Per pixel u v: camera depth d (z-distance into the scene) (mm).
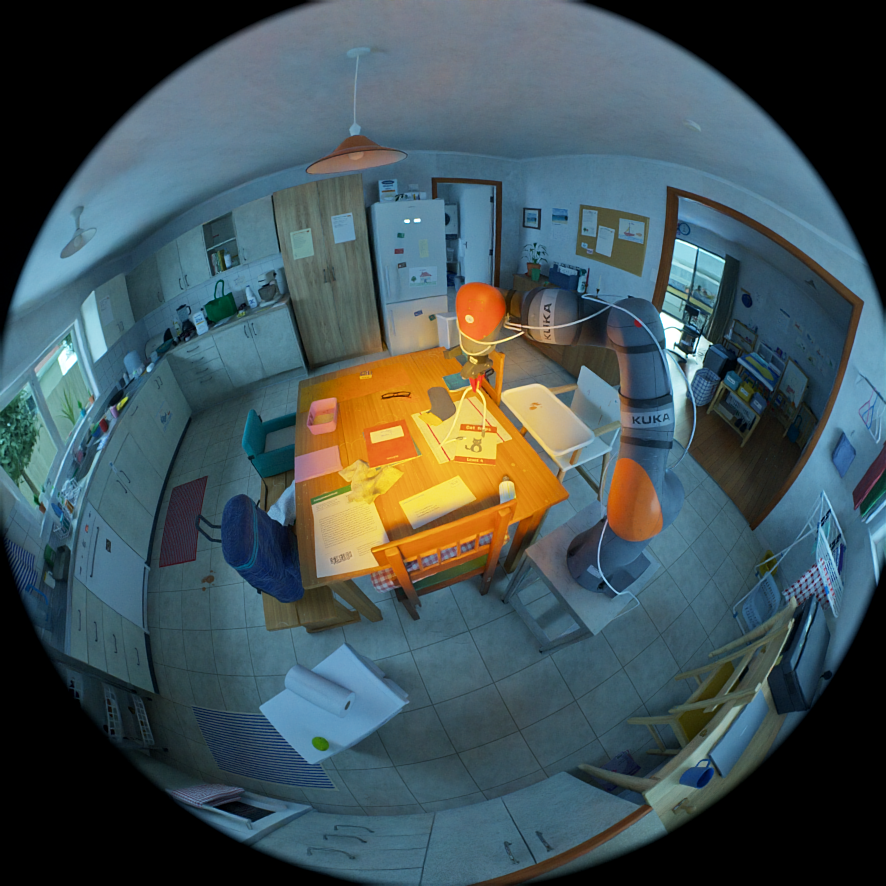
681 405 2515
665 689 762
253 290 2430
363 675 794
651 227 1582
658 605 1166
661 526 527
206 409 2711
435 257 2590
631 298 474
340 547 801
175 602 1109
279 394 2806
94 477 793
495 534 789
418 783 571
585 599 756
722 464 1867
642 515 525
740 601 905
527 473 1002
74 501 523
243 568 670
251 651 1031
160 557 1321
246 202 1867
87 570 424
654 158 1034
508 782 552
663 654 936
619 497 568
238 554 654
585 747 644
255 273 2475
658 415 505
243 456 2132
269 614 864
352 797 423
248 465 2056
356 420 1244
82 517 554
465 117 1169
